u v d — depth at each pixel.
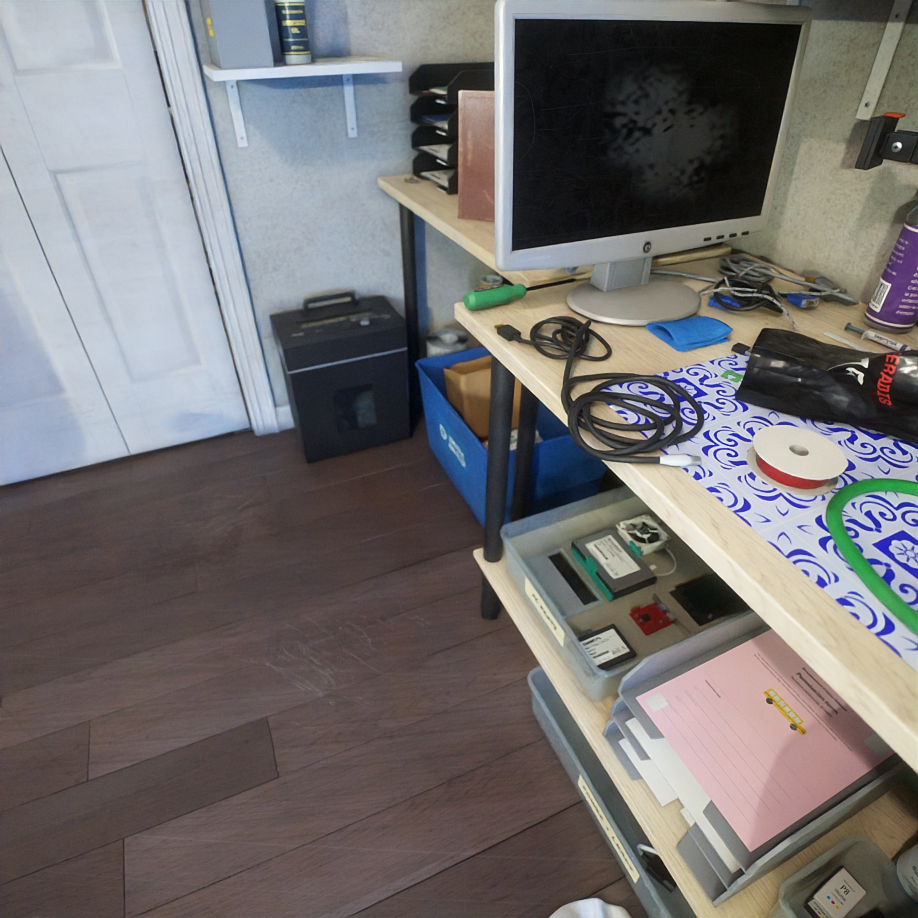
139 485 1.676
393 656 1.231
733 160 0.809
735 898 0.719
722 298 0.857
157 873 0.910
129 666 1.209
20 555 1.458
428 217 1.285
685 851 0.760
